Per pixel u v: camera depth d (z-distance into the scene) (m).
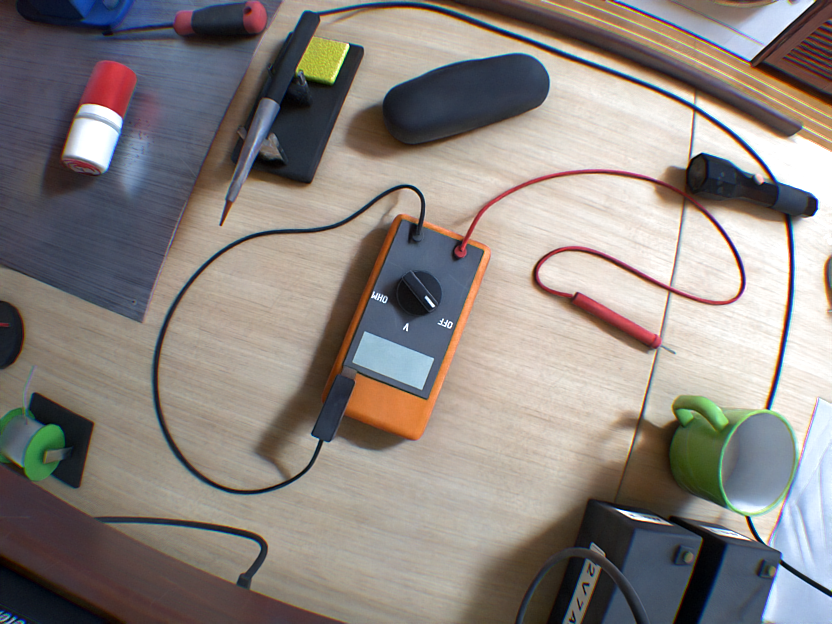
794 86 1.422
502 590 0.379
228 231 0.420
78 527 0.139
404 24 0.450
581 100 0.440
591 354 0.407
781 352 0.405
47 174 0.427
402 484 0.392
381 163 0.429
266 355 0.406
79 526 0.140
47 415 0.388
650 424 0.399
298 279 0.415
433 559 0.383
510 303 0.413
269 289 0.413
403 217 0.392
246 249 0.418
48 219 0.420
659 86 0.445
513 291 0.414
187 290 0.413
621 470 0.394
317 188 0.426
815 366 0.406
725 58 1.429
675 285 0.416
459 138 0.433
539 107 0.438
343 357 0.377
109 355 0.404
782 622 0.367
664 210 0.426
